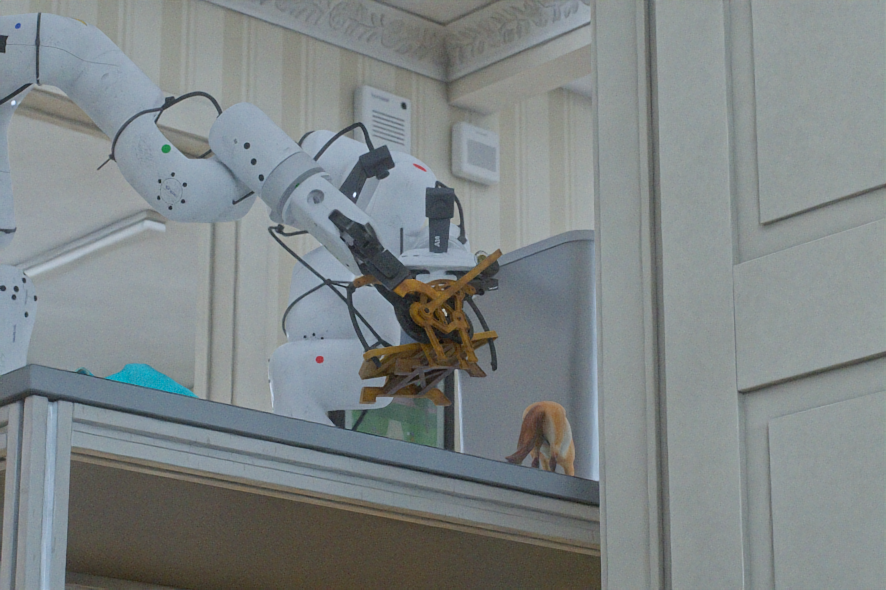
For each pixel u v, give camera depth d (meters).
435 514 2.683
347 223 2.839
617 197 2.751
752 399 2.497
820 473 2.405
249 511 2.867
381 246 2.857
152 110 2.982
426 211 3.159
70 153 6.493
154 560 3.127
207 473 2.505
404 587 3.292
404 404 5.466
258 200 5.327
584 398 3.189
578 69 5.604
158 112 3.048
